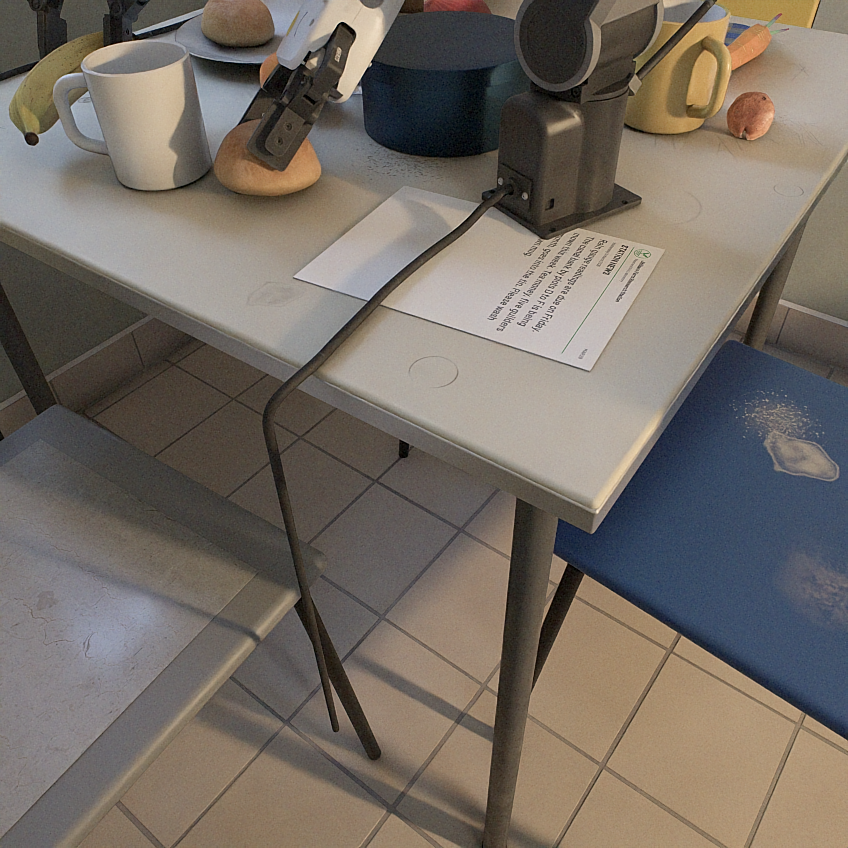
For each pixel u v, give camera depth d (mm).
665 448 791
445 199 588
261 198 599
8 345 876
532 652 586
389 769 1003
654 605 659
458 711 1058
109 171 640
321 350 446
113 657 629
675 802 964
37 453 804
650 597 663
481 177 617
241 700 1076
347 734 1038
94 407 1533
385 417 427
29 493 763
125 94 552
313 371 441
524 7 482
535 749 1018
